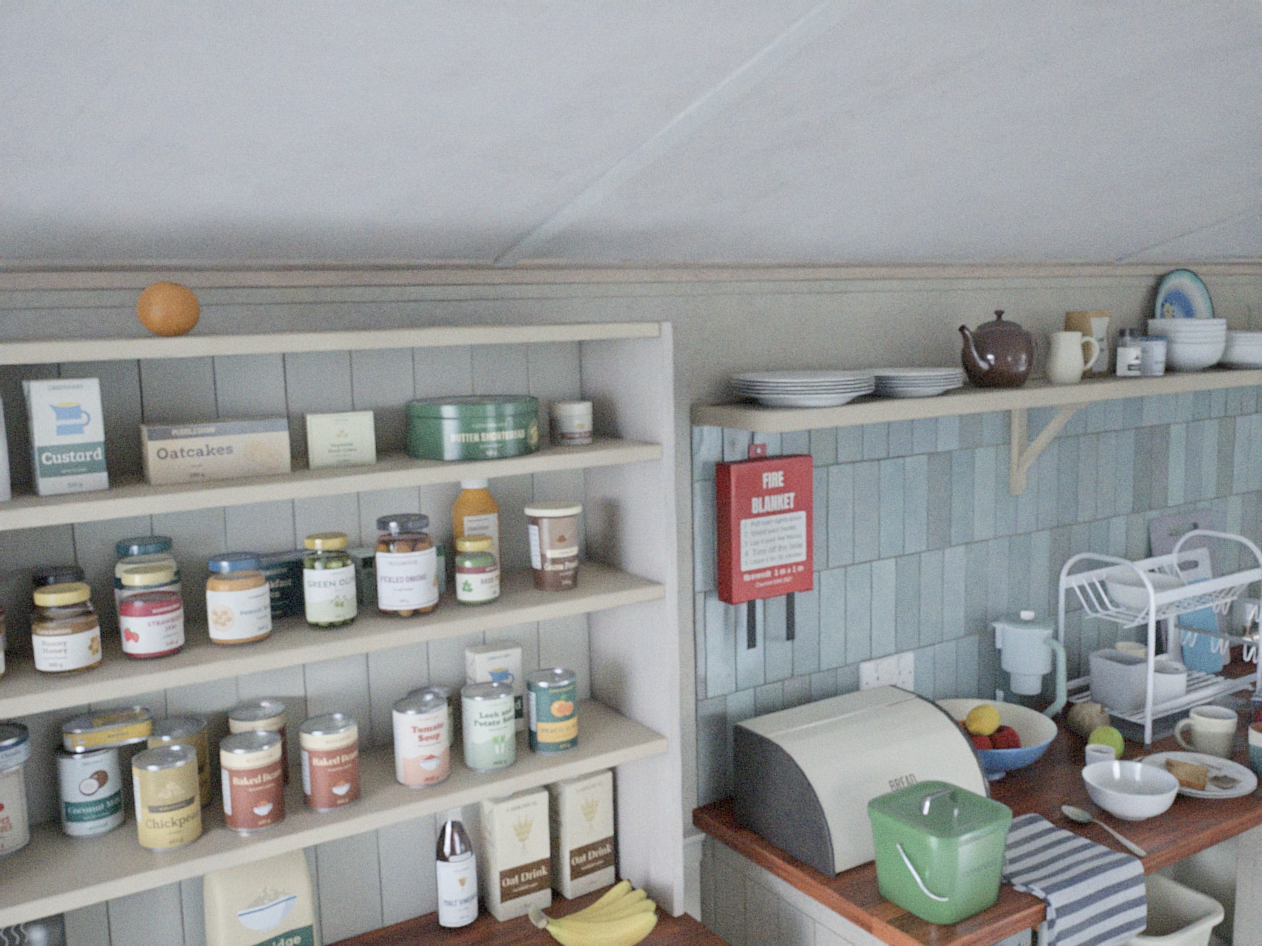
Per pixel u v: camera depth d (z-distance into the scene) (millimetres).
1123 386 2402
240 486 1429
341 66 1126
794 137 1525
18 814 1474
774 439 2205
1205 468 2955
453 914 1804
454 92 1224
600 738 1814
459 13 1065
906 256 2271
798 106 1423
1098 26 1340
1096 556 2484
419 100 1228
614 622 1917
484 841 1866
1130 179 2002
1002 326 2262
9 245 1430
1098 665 2529
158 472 1452
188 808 1479
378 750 1787
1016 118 1599
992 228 2171
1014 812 2145
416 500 1800
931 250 2258
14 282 1502
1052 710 2413
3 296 1505
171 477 1461
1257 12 1379
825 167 1665
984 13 1254
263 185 1381
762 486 2142
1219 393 2955
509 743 1706
